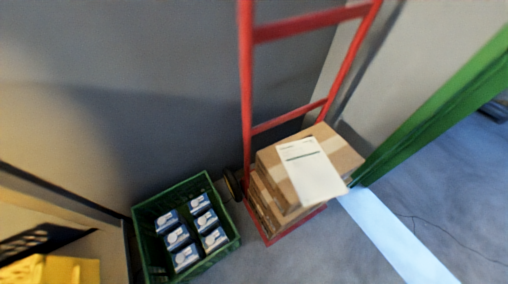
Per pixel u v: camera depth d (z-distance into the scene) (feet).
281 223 1.950
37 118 1.330
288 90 2.588
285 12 1.701
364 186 3.459
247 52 1.075
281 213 1.992
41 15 0.996
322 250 2.851
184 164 2.628
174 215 2.506
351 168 1.853
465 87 1.518
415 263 2.748
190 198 3.204
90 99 1.413
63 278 1.734
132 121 1.727
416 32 1.560
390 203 3.311
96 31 1.152
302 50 2.161
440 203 3.322
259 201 2.461
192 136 2.287
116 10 1.128
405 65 1.719
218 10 1.410
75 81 1.284
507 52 1.291
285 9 1.679
